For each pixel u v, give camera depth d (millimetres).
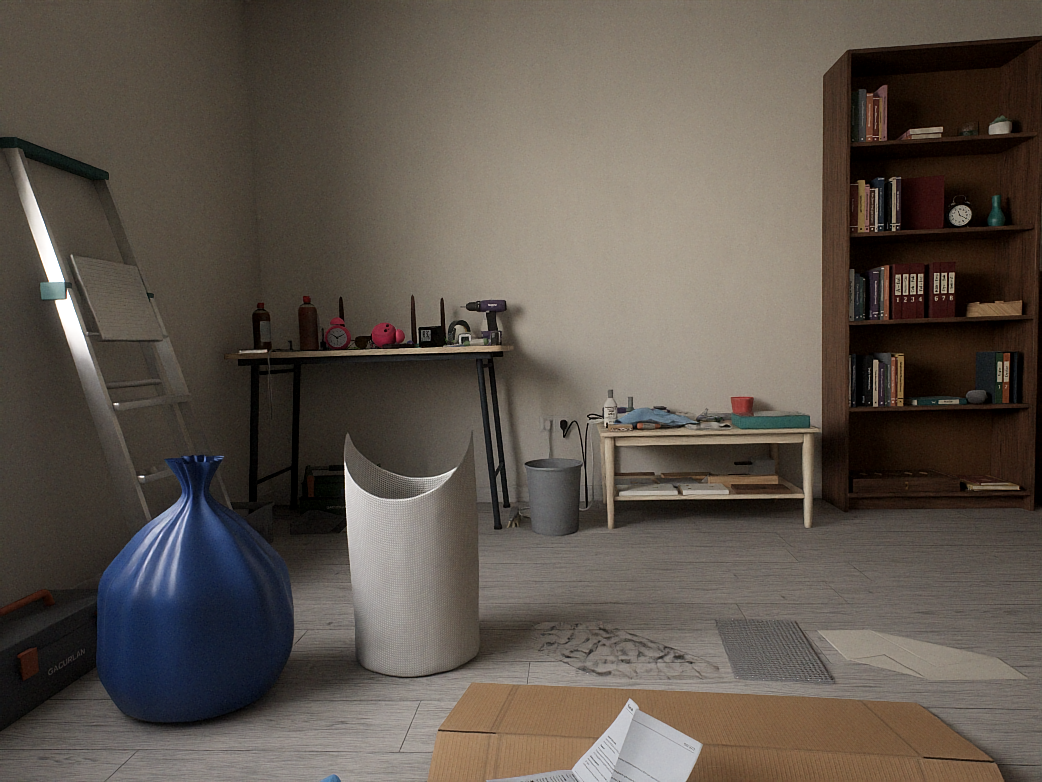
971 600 2016
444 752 1258
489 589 2218
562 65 3301
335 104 3397
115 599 1422
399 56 3357
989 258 3202
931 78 3165
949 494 3025
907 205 3063
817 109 3228
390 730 1414
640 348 3371
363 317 3465
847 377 3021
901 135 3032
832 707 1421
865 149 3012
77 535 2174
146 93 2591
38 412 2029
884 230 3045
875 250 3237
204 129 2994
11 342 1939
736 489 2880
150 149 2604
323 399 3512
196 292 2893
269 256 3479
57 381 2105
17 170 1916
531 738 1262
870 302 3044
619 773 1016
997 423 3212
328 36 3376
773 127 3249
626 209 3328
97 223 2301
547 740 1256
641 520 3027
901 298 3010
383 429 3500
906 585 2150
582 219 3347
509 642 1815
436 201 3394
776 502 3289
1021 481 3053
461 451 3477
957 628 1827
